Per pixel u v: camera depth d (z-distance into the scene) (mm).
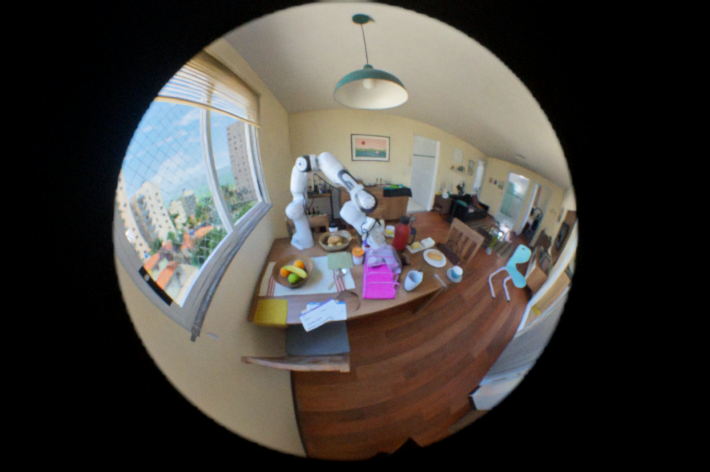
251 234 740
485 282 1111
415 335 871
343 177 566
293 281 655
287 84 689
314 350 557
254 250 751
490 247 1529
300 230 907
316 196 2147
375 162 2372
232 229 560
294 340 603
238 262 552
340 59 413
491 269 1254
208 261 346
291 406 265
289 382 475
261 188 991
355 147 2134
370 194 562
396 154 2322
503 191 2209
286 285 653
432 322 940
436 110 1133
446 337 743
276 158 1262
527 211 1274
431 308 1084
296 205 765
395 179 2643
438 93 665
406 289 625
